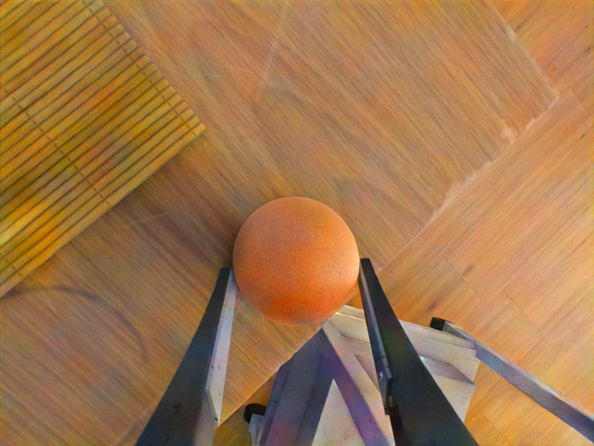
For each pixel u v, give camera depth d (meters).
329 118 0.177
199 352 0.119
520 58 0.186
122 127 0.163
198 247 0.175
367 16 0.175
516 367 0.836
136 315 0.174
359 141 0.180
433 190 0.186
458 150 0.186
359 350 0.836
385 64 0.178
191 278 0.176
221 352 0.126
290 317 0.132
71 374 0.173
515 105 0.188
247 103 0.172
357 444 0.824
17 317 0.168
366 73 0.177
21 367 0.170
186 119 0.165
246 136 0.173
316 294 0.126
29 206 0.161
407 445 0.094
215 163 0.173
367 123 0.179
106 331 0.173
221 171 0.173
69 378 0.173
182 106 0.165
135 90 0.162
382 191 0.183
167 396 0.107
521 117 0.189
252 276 0.132
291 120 0.175
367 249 0.185
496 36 0.183
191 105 0.169
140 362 0.176
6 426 0.171
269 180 0.176
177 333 0.177
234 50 0.169
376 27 0.176
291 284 0.125
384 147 0.181
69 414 0.174
